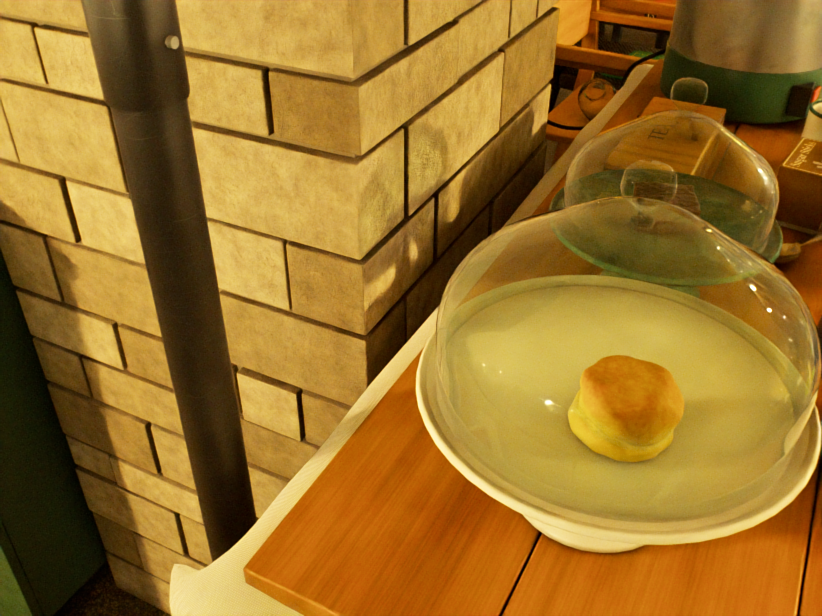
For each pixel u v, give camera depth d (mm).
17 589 1380
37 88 935
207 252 605
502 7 1000
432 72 858
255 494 1177
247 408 1066
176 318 618
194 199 574
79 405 1277
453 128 953
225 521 756
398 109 811
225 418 690
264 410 1051
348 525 617
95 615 1556
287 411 1029
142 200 561
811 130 1036
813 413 554
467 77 963
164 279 598
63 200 1018
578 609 558
